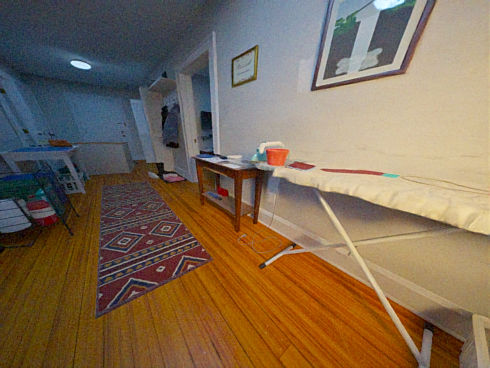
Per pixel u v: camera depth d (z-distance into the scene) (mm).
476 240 587
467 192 425
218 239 1290
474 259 604
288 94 991
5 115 2073
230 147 1632
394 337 684
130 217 1575
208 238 1299
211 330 690
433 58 550
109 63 2573
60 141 2267
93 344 634
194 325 707
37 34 1841
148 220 1531
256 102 1205
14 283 875
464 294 649
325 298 842
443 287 692
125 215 1610
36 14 1521
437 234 508
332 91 807
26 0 1358
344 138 823
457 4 490
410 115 627
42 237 1254
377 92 681
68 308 760
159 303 794
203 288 877
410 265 759
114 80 3424
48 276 922
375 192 432
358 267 941
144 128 4044
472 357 548
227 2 1154
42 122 3290
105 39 1903
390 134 686
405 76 609
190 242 1238
